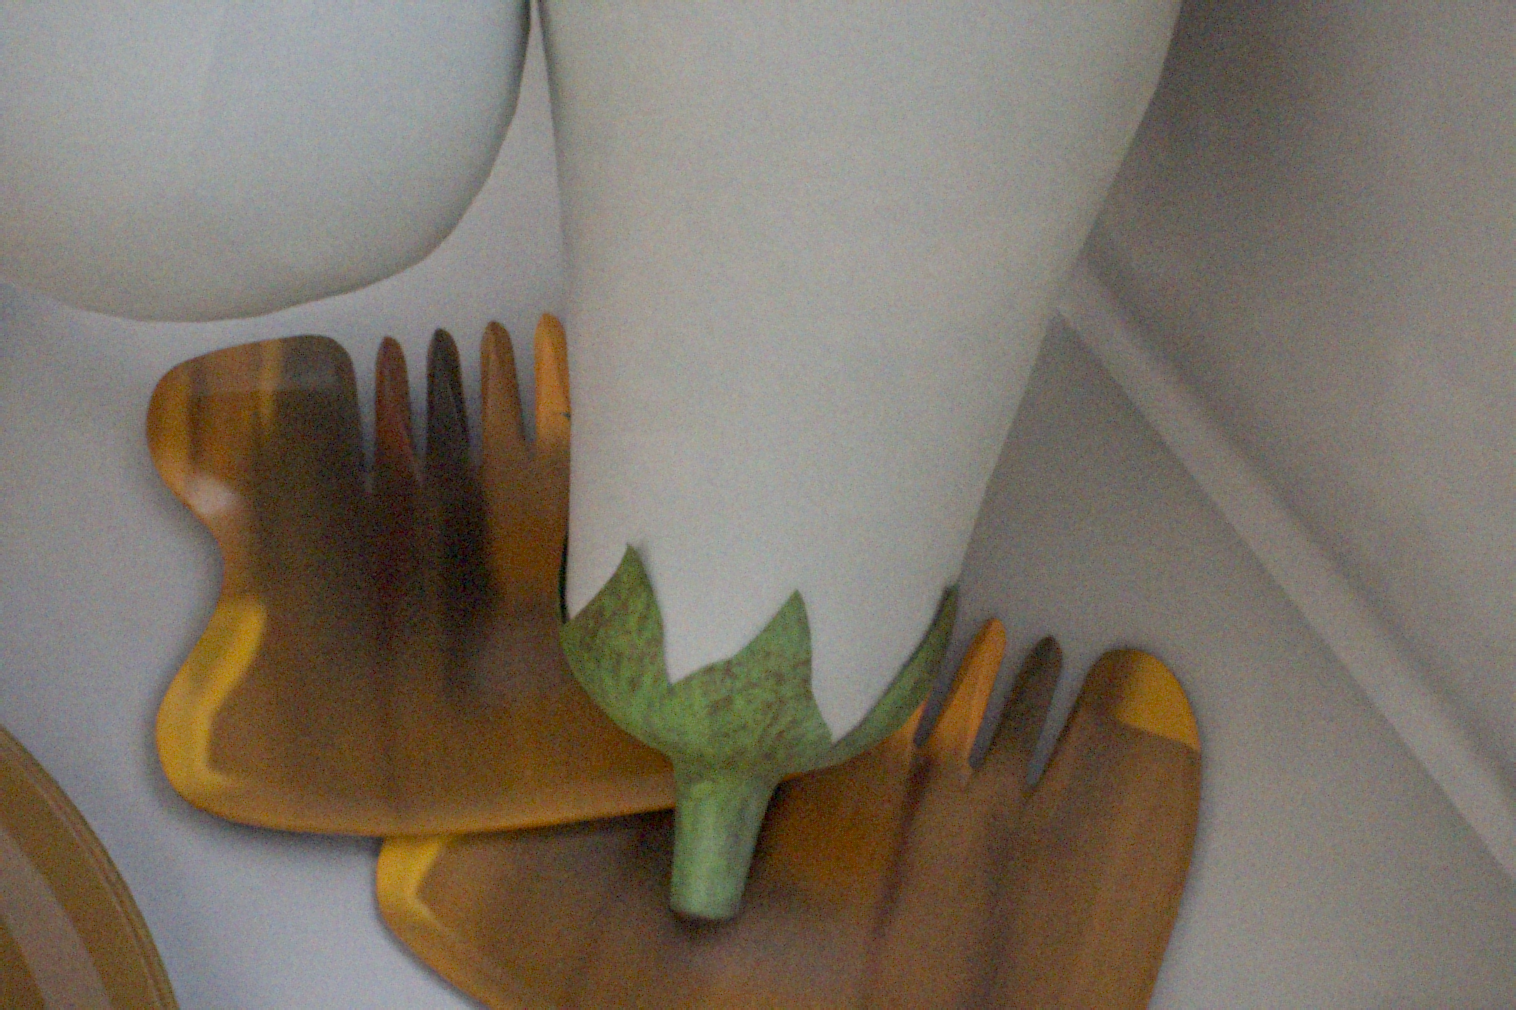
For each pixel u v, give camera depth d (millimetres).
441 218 298
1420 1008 352
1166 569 383
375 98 275
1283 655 376
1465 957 355
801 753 326
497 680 365
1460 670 358
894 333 294
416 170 285
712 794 342
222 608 373
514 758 359
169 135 269
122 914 340
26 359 402
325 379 388
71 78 267
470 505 377
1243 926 358
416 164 284
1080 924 353
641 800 357
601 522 322
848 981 350
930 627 329
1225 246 357
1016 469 390
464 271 408
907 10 267
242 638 370
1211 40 331
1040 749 370
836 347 294
